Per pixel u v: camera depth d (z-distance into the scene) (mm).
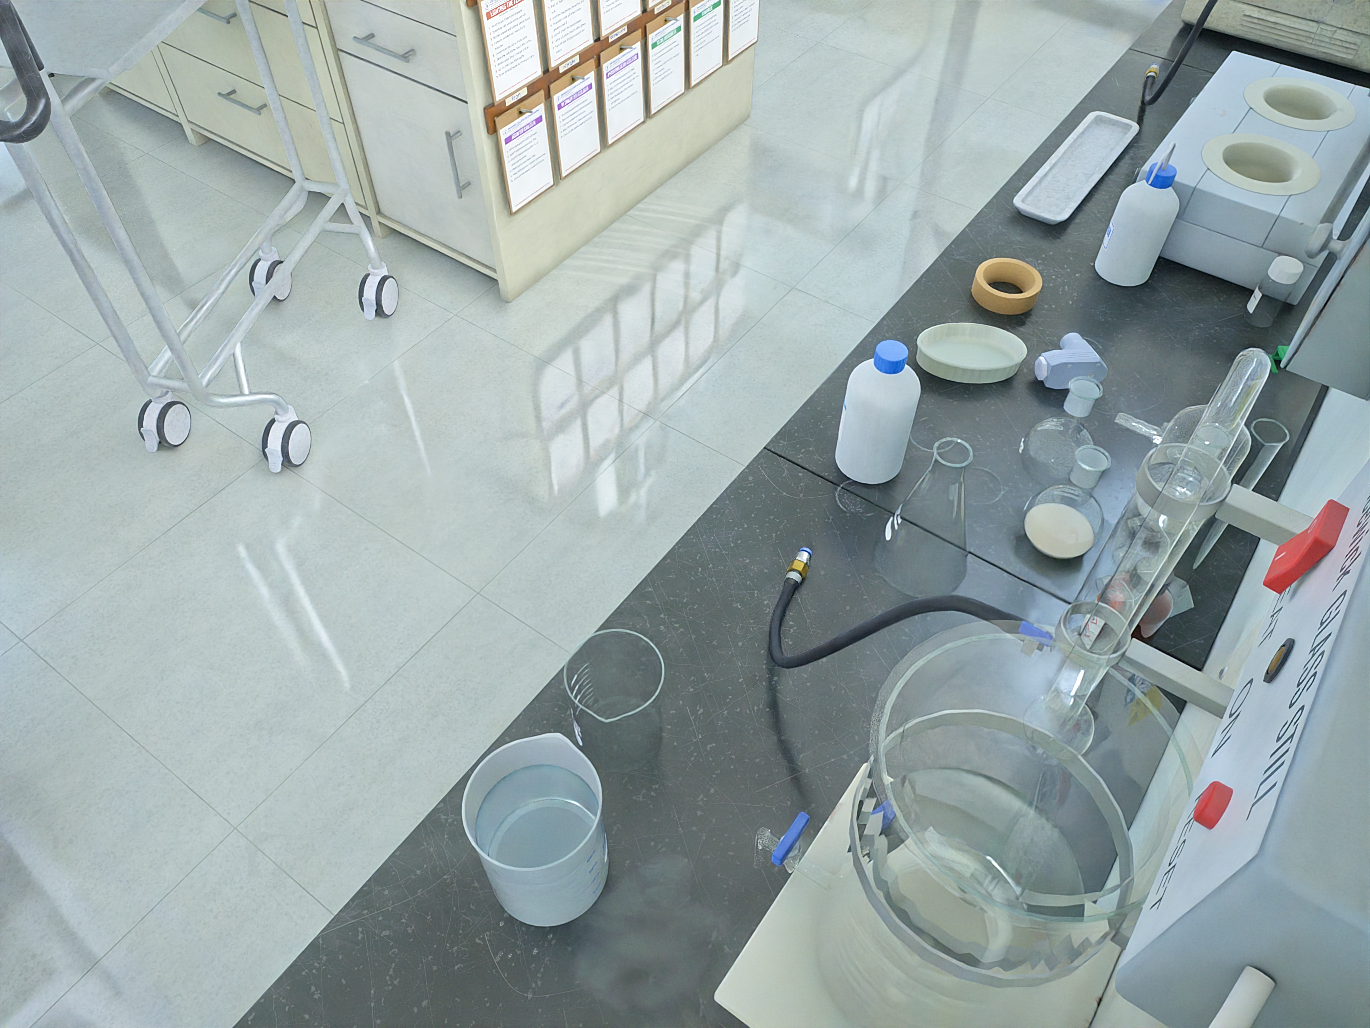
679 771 959
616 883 891
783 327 2555
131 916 1631
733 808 935
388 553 2098
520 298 2626
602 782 951
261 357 2480
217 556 2092
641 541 2119
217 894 1653
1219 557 1121
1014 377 1305
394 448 2287
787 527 1147
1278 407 1271
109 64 1562
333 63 2403
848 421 1137
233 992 1559
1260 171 1445
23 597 2026
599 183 2694
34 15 1666
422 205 2581
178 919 1628
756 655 1040
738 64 2993
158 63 2902
